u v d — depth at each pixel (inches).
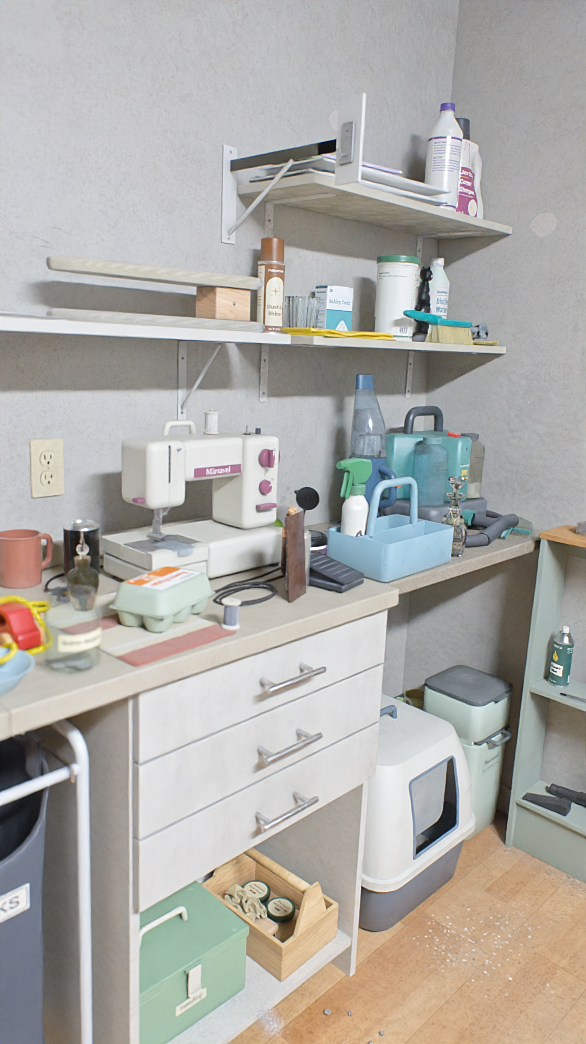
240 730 50.81
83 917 48.04
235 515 62.48
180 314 66.25
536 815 84.89
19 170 54.32
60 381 59.50
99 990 52.24
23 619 44.37
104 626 48.86
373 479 77.51
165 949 57.87
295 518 55.07
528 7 79.41
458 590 94.65
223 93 65.16
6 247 54.66
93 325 51.08
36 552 55.99
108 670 42.66
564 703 80.13
